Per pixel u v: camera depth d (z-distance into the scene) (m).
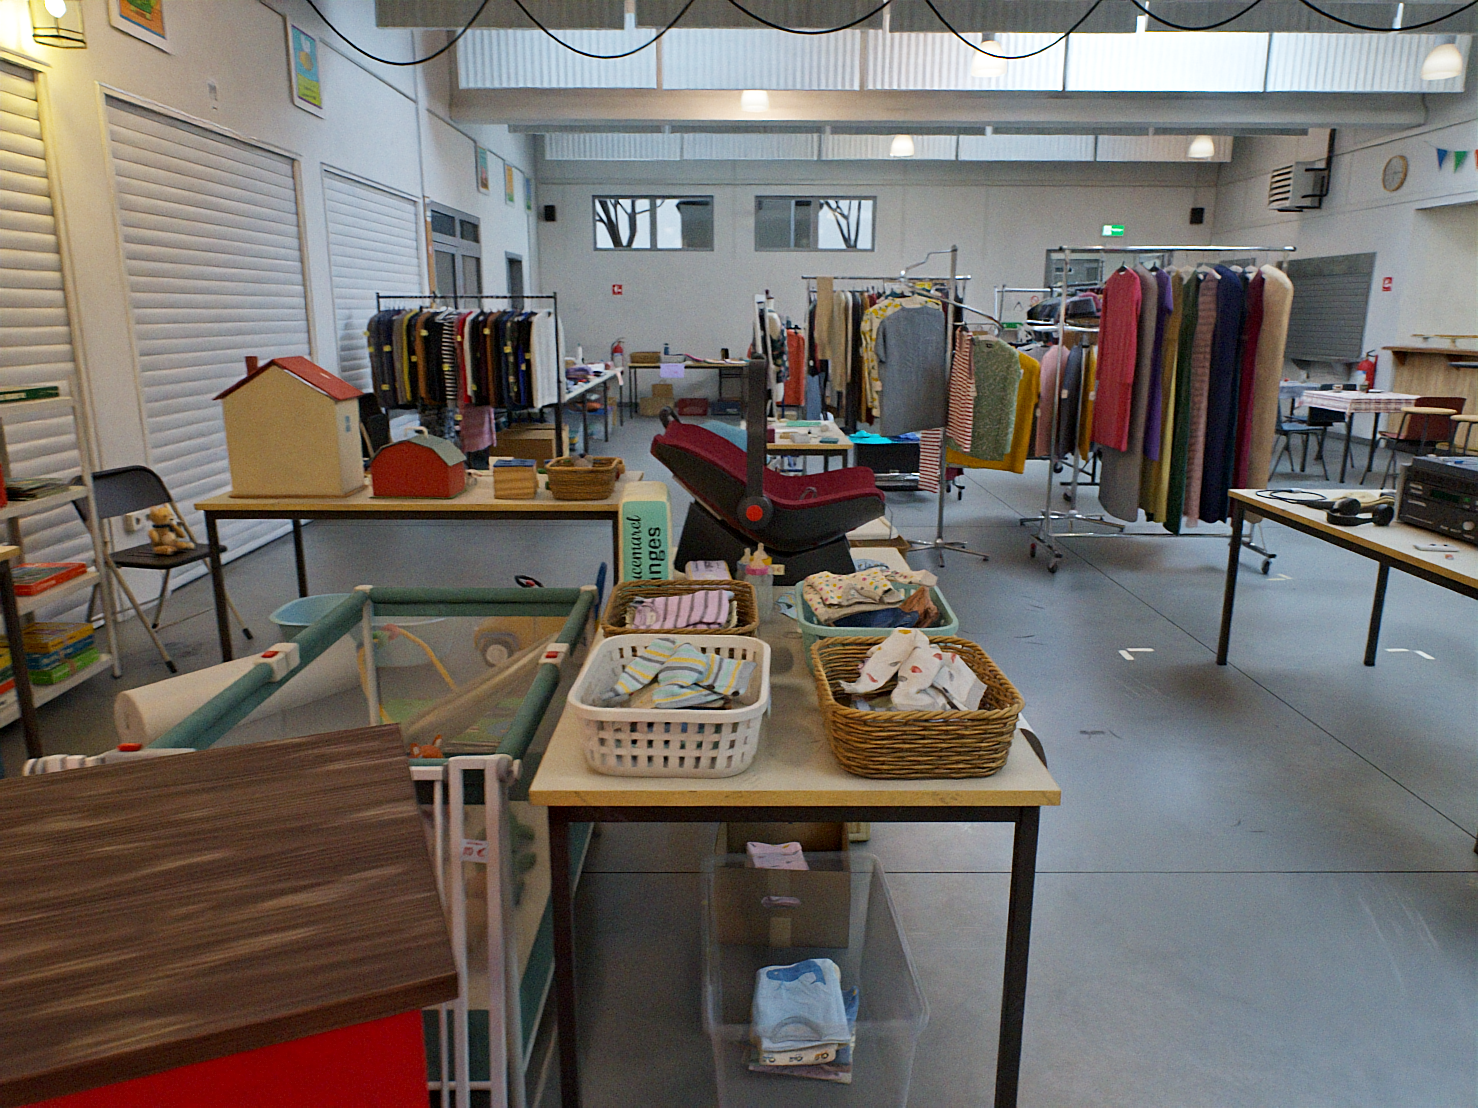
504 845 1.681
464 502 3.768
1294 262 12.715
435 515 3.772
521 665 2.928
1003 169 14.705
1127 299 5.402
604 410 11.274
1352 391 9.233
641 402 14.142
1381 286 11.022
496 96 10.298
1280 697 3.872
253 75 6.071
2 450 3.833
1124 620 4.836
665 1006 2.141
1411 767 3.278
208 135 5.620
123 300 4.784
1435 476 3.266
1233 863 2.703
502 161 12.596
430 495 3.838
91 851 1.057
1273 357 5.410
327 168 7.161
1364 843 2.807
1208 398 5.588
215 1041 0.798
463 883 1.632
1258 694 3.902
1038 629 4.695
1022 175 14.725
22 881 1.001
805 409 7.820
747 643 1.832
